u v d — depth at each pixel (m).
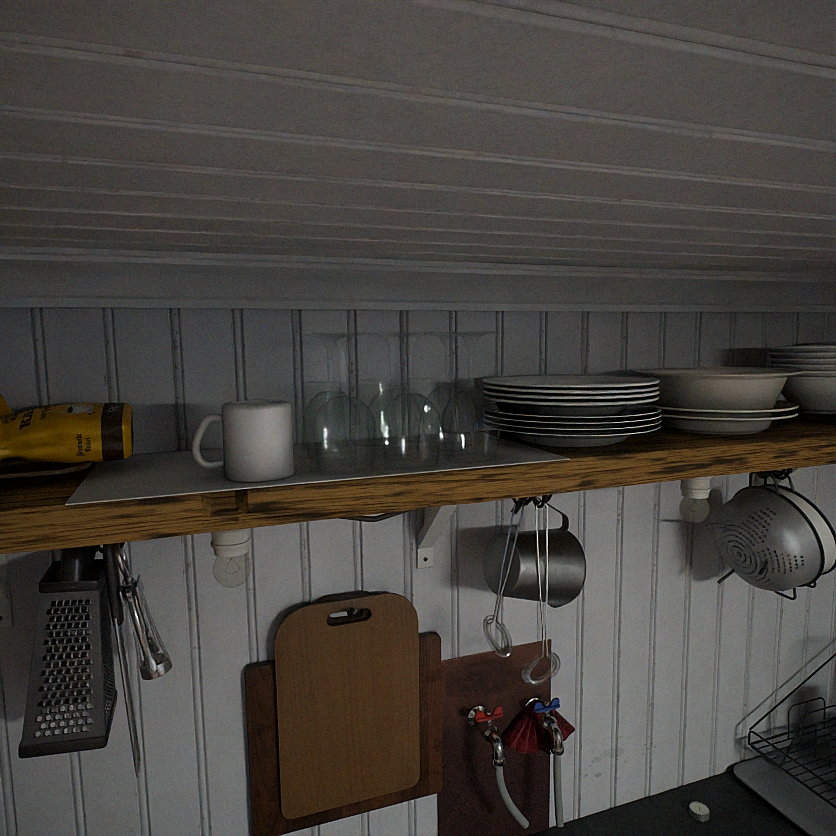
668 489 1.257
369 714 1.052
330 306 0.976
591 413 0.905
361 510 0.730
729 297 1.234
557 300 1.106
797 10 0.241
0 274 0.808
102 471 0.778
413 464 0.795
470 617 1.133
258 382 0.961
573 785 1.258
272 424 0.705
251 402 0.752
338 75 0.293
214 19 0.241
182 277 0.881
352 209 0.587
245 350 0.949
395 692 1.064
